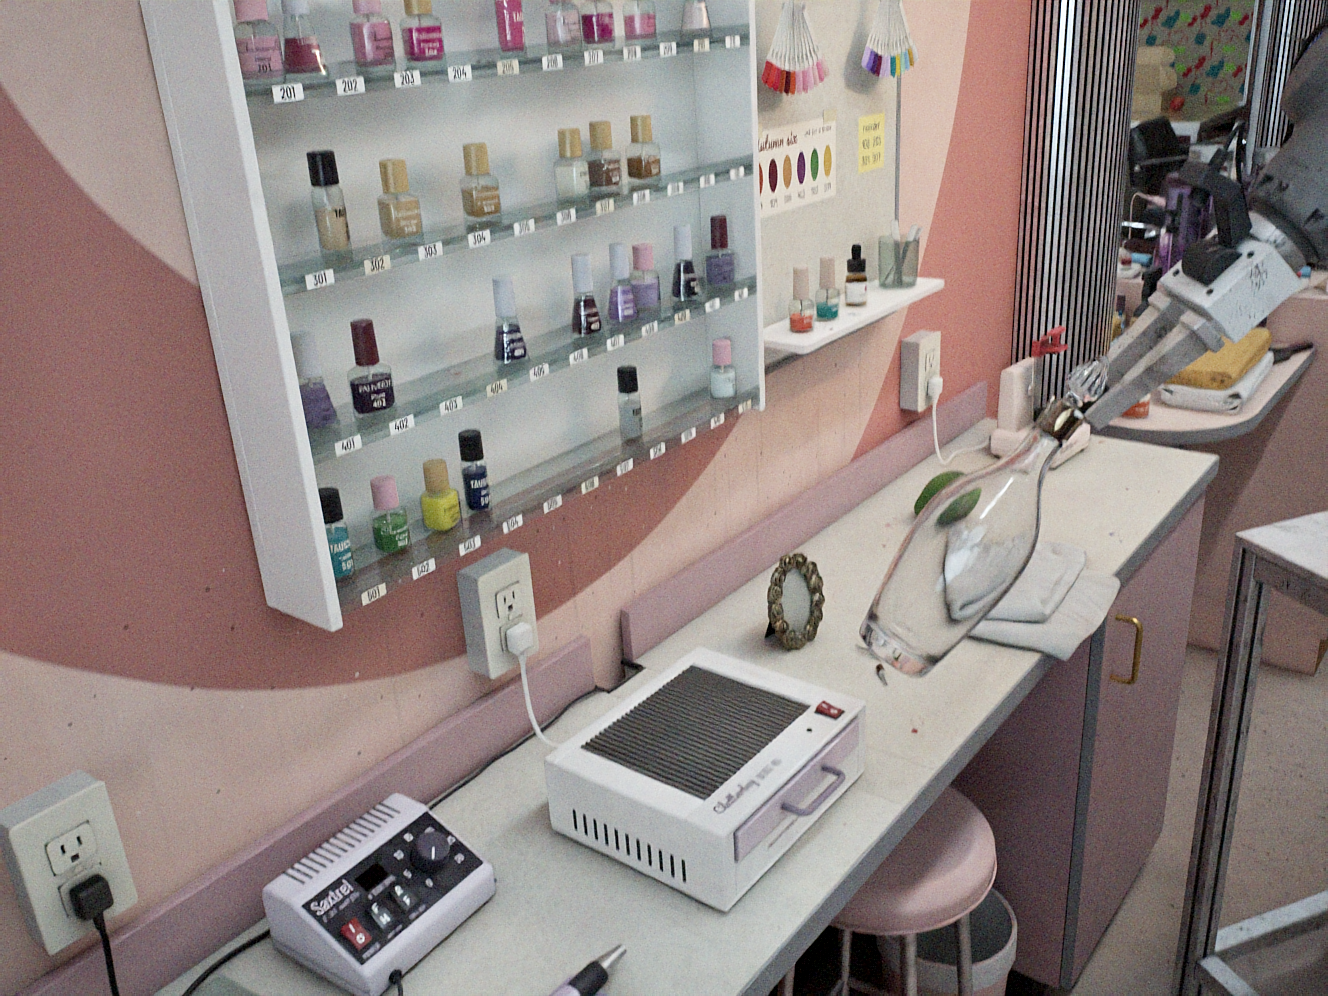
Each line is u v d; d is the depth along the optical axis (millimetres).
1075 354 2260
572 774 1119
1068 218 2162
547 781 1148
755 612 1564
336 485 1062
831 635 1497
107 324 886
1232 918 2185
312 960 1005
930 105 1842
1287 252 975
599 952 1022
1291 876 2276
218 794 1046
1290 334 2670
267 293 882
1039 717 1784
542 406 1255
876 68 1605
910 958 1486
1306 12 3221
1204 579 2984
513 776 1262
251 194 854
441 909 1030
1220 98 2617
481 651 1244
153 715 980
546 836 1168
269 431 945
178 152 890
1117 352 1055
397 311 1078
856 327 1577
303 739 1110
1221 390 2324
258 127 934
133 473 925
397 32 1019
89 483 899
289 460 941
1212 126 2610
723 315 1435
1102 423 1039
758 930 1035
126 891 952
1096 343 2268
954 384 2119
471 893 1057
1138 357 1056
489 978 1002
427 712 1232
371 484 1053
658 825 1066
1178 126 2417
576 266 1182
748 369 1440
